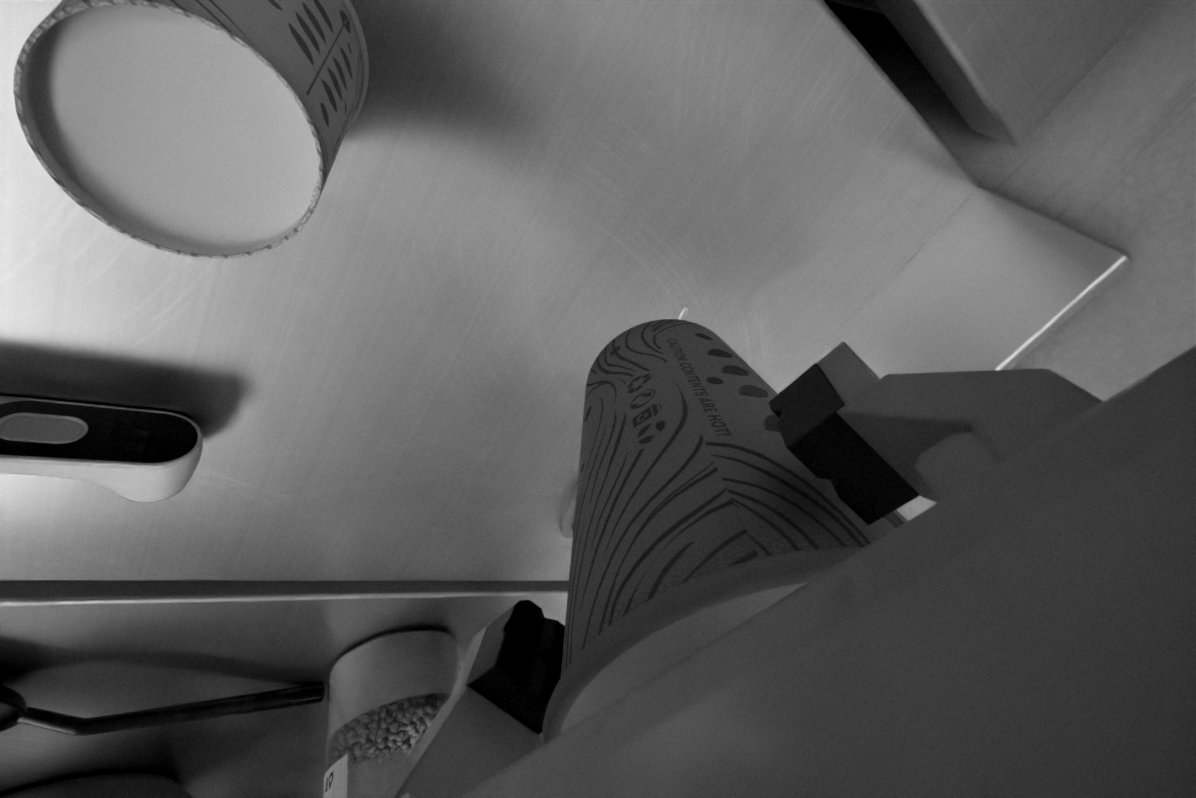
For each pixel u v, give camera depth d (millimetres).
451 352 308
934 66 322
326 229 241
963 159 394
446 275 275
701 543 78
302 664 472
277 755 573
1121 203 317
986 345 342
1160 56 317
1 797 443
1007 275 341
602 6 220
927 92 428
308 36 138
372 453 338
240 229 133
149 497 260
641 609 71
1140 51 325
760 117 277
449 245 265
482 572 473
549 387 352
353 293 265
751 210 314
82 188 117
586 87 239
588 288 311
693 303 347
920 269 386
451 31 209
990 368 337
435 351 303
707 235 315
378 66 208
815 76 272
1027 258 335
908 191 347
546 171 257
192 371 263
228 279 240
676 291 335
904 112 305
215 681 443
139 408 266
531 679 102
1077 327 320
